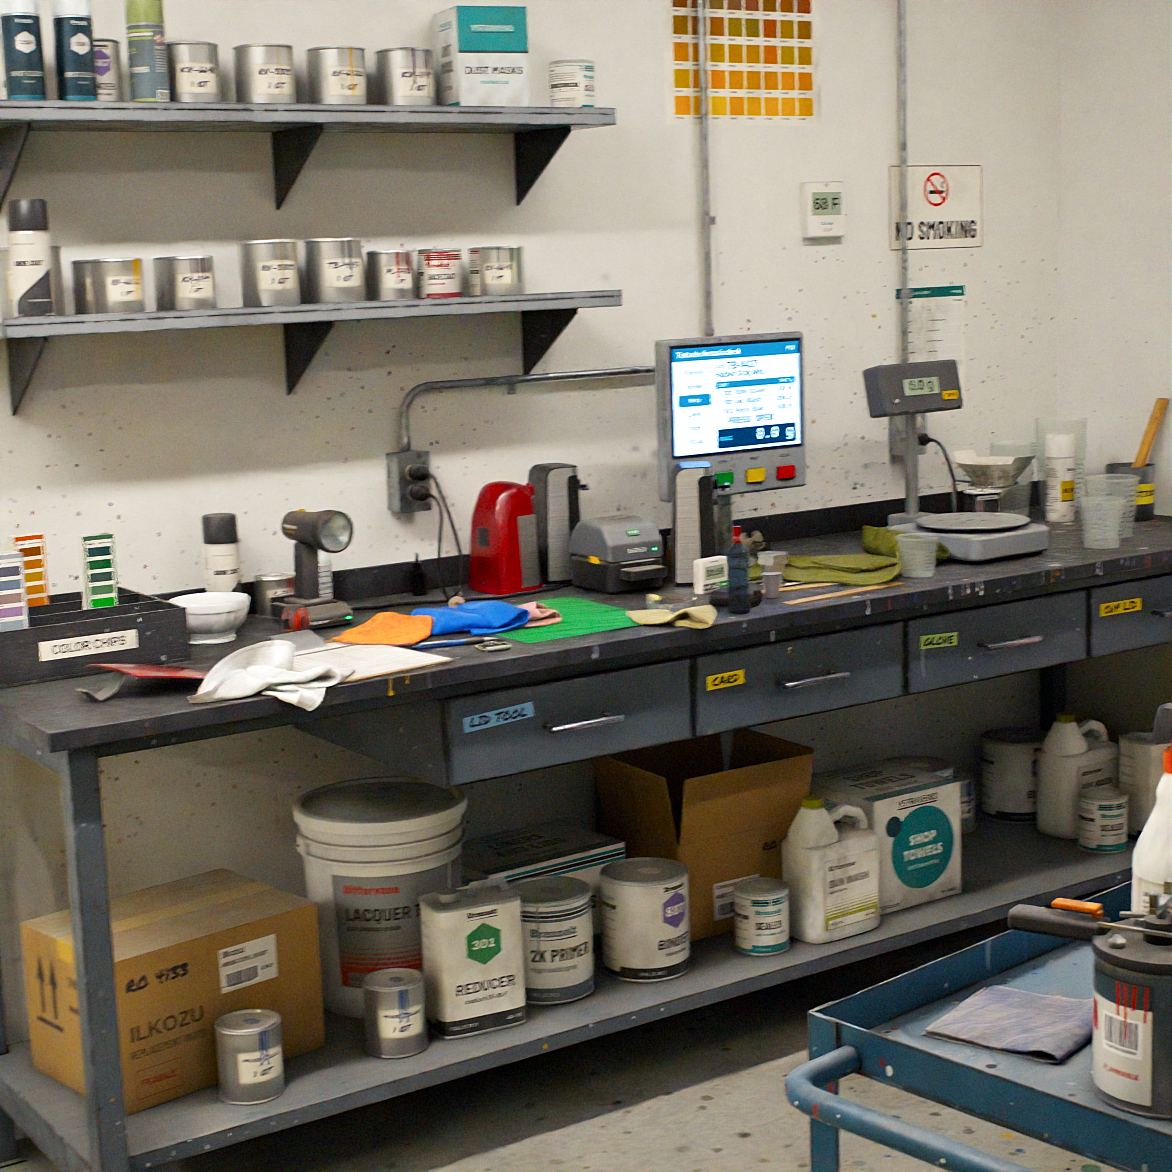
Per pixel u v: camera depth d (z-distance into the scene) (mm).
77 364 3488
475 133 3876
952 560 4053
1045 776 4511
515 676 3290
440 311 3606
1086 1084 1710
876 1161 3389
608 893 3715
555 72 3740
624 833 4036
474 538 3864
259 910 3383
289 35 3637
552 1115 3616
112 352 3521
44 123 3229
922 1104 3607
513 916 3487
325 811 3583
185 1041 3261
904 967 4295
